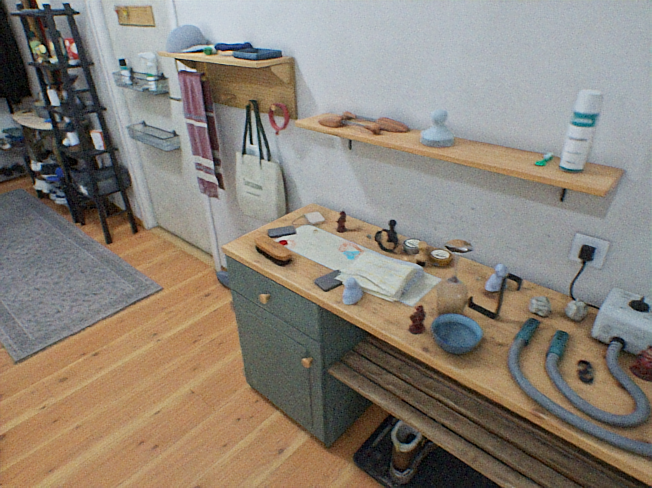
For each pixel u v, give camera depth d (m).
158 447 1.726
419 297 1.294
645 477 0.822
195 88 1.933
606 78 1.032
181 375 2.047
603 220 1.159
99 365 2.118
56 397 1.956
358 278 1.338
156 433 1.781
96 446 1.738
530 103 1.166
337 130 1.443
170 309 2.477
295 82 1.705
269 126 1.916
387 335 1.163
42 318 2.434
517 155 1.184
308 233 1.653
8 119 4.328
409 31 1.313
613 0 0.968
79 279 2.757
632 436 0.883
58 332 2.329
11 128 4.175
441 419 1.307
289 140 1.864
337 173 1.750
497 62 1.181
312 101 1.688
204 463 1.661
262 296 1.477
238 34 1.817
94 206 3.507
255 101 1.842
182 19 2.030
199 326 2.343
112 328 2.350
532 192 1.256
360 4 1.387
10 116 4.332
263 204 1.997
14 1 3.331
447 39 1.246
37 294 2.632
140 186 3.147
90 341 2.267
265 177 1.919
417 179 1.504
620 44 0.990
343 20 1.452
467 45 1.216
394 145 1.306
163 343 2.238
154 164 2.970
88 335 2.307
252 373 1.849
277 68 1.623
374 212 1.699
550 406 0.929
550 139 1.168
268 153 1.925
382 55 1.406
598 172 1.064
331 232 1.656
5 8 3.520
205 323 2.363
